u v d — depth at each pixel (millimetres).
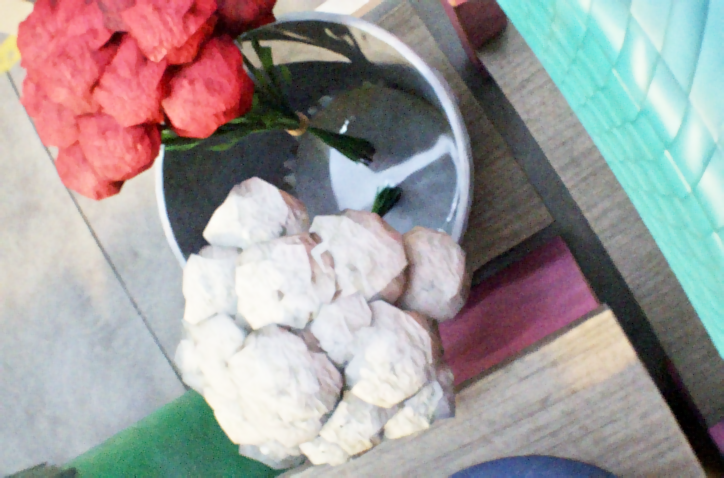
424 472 370
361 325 258
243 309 264
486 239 638
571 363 338
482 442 357
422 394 274
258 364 247
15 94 971
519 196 623
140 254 939
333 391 252
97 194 312
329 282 253
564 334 338
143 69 265
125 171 283
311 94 601
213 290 273
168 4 255
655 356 757
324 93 617
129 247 943
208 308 274
